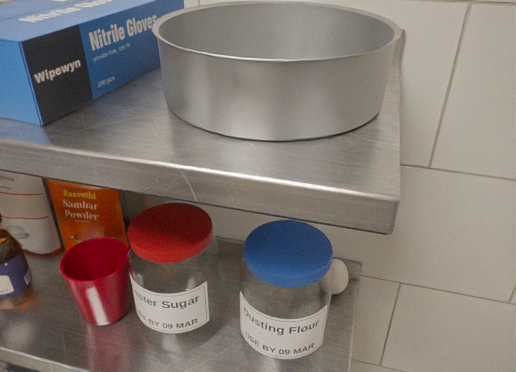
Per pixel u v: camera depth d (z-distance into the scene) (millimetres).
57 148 317
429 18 481
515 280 620
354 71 307
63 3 421
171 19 396
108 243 619
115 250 620
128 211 752
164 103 384
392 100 393
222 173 289
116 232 669
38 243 708
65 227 671
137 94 402
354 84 313
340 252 677
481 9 464
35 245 711
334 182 278
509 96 500
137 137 329
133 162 304
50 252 721
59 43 342
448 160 557
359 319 738
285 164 297
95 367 551
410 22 488
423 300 682
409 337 729
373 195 268
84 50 366
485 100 509
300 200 283
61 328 601
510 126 517
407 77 519
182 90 332
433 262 641
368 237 649
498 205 570
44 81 337
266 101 304
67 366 553
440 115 531
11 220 691
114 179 316
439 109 528
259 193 289
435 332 708
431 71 509
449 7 471
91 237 667
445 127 537
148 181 309
